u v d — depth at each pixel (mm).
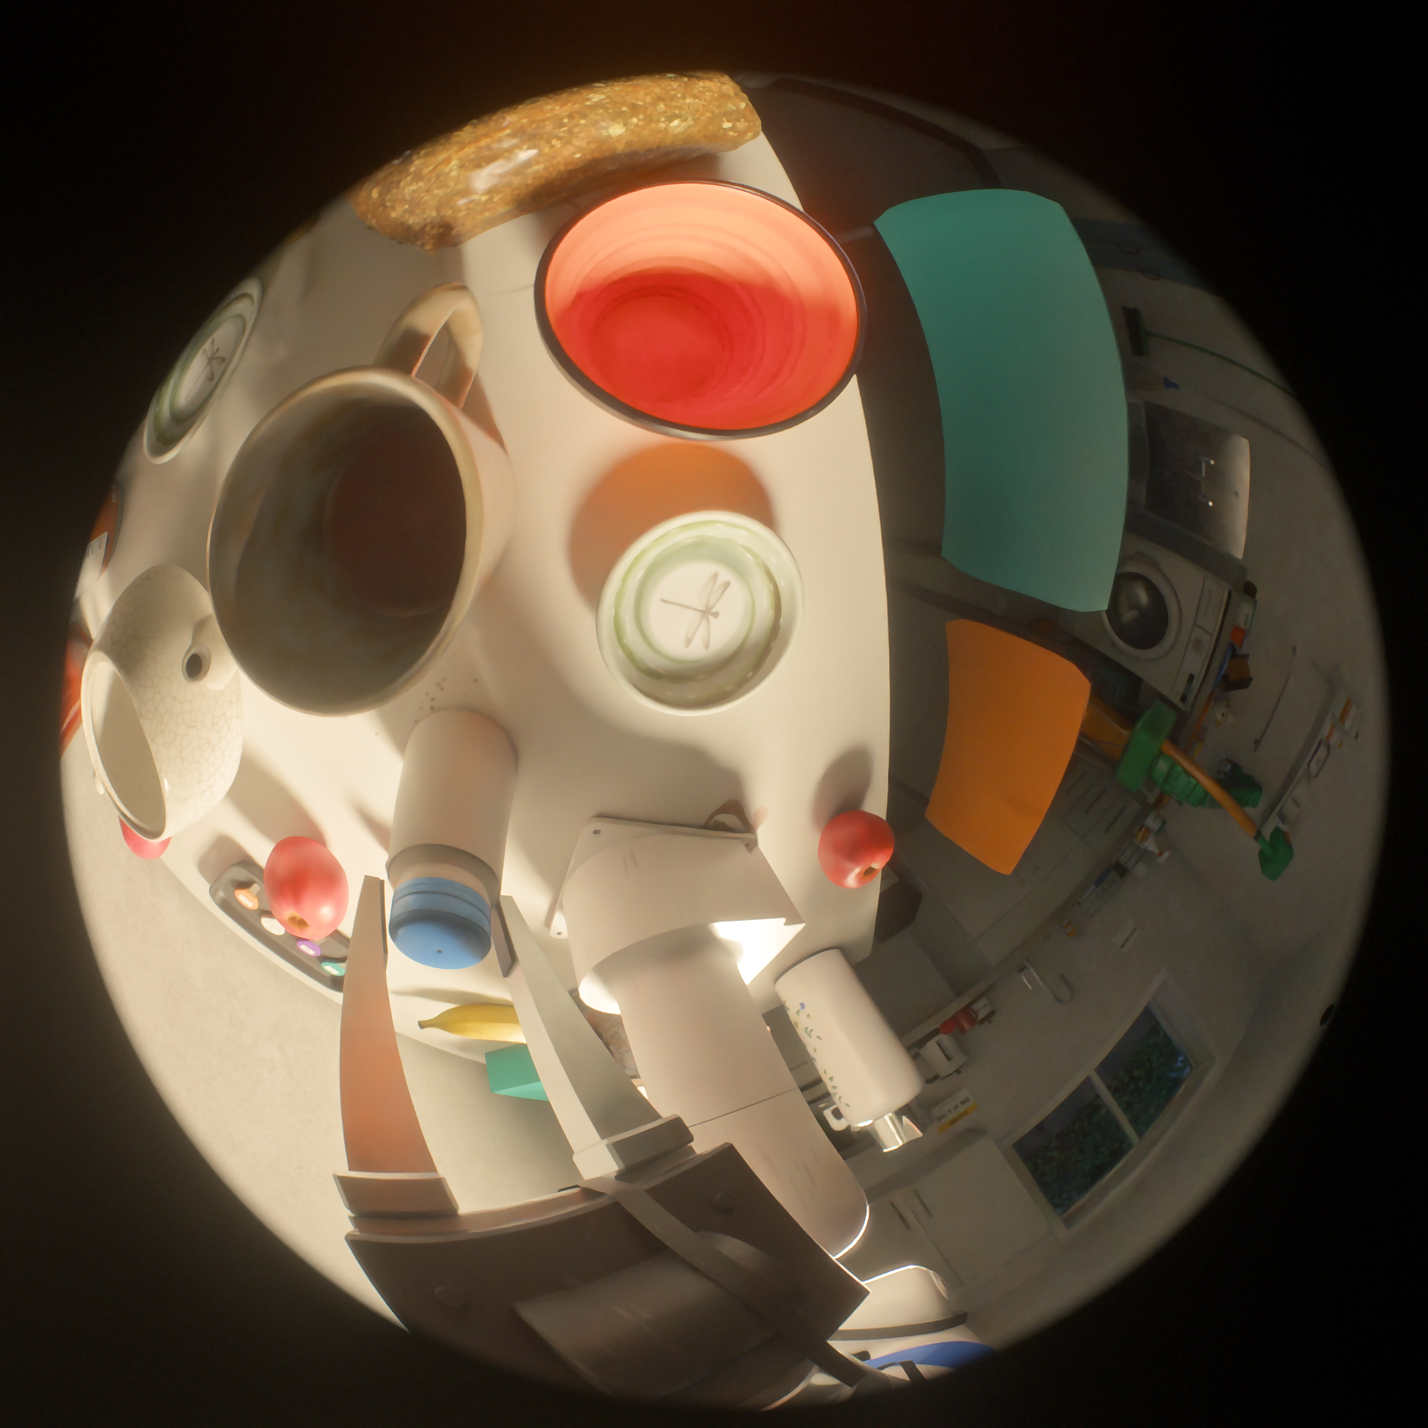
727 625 198
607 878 236
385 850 194
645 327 109
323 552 90
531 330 95
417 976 265
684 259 78
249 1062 92
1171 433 680
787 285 82
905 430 863
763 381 114
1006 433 248
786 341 103
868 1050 390
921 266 164
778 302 92
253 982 156
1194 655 886
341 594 101
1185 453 670
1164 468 844
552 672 185
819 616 224
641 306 102
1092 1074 1032
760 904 247
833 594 219
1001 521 308
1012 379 204
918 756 1697
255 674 54
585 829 238
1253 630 700
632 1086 104
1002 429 248
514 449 124
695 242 69
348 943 210
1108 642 1341
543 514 145
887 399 795
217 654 63
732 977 217
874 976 1798
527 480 134
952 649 463
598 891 231
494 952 281
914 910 1666
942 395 271
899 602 1190
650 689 190
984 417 254
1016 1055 1239
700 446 151
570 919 238
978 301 162
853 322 81
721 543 171
